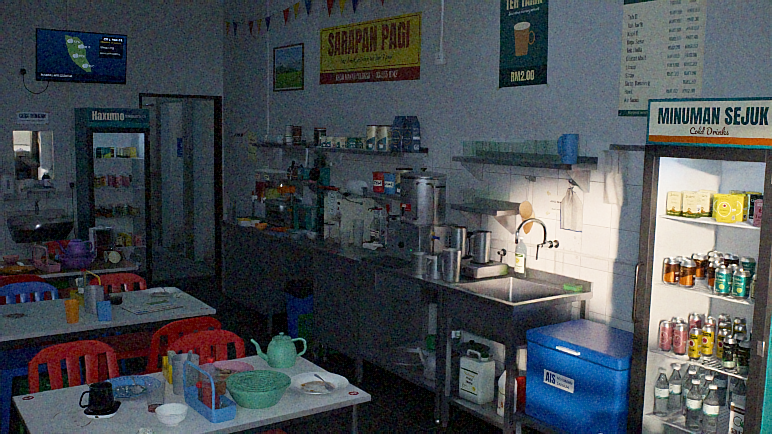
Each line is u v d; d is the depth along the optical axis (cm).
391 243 519.1
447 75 523.6
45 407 270.0
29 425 253.3
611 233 414.1
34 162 743.4
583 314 427.1
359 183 590.1
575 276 437.3
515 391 410.1
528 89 460.3
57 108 751.7
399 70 569.6
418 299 461.6
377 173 571.5
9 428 428.5
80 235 765.6
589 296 425.0
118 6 775.2
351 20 622.1
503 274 467.1
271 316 639.7
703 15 359.9
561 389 369.6
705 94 362.3
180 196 1098.8
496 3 479.2
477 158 469.8
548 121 448.2
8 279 463.6
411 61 556.5
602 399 348.5
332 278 570.9
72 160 765.9
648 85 388.2
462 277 461.1
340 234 578.0
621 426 345.7
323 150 628.0
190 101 955.6
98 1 763.0
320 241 594.0
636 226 400.1
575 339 370.0
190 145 963.6
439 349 445.1
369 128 577.1
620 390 341.9
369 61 602.9
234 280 701.4
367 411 469.8
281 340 320.9
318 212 644.0
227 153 852.4
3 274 502.9
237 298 692.3
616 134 407.7
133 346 451.2
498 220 467.4
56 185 759.4
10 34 718.7
